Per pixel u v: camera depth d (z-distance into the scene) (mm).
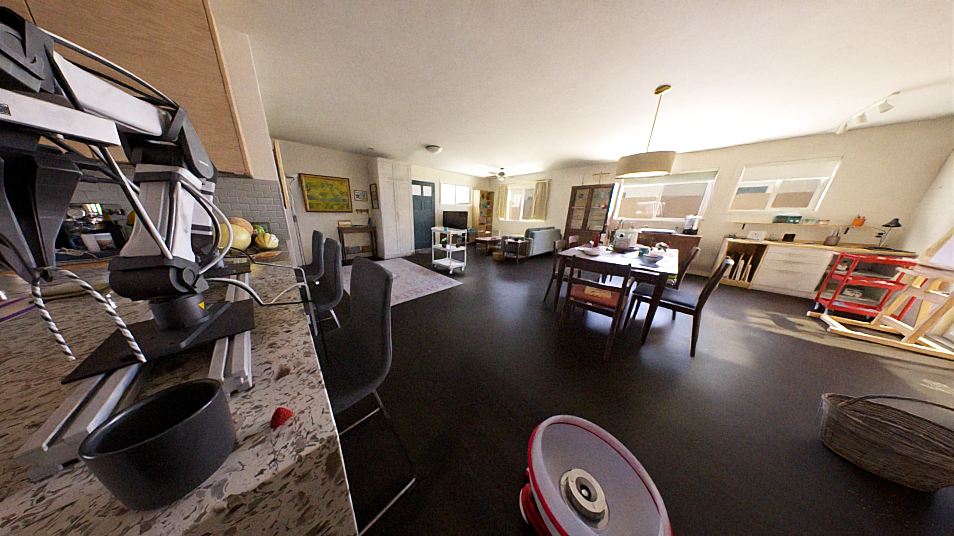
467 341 1844
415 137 3365
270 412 285
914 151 2529
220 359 329
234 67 1418
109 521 184
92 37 936
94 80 281
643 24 1290
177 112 375
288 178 3571
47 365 360
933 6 1148
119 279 323
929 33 1315
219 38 1298
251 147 1553
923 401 884
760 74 1723
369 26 1340
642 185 4443
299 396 310
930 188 2485
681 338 1950
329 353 760
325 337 847
